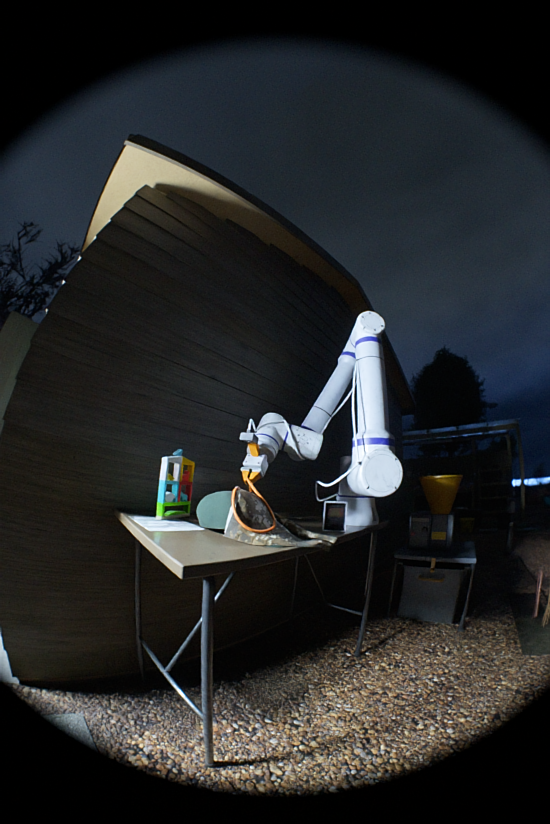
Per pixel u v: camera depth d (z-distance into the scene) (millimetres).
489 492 5422
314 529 758
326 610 1286
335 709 446
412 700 420
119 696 356
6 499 395
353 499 914
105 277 684
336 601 1420
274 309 1413
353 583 1758
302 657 788
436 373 9270
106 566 581
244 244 1278
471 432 5028
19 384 468
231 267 1175
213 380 1028
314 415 993
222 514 554
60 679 297
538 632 493
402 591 1130
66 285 575
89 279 635
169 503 646
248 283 1259
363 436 812
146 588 654
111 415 693
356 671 661
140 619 553
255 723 380
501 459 5420
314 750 265
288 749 273
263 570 1068
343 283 2116
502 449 14326
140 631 536
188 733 292
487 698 286
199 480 910
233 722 375
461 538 3038
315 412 998
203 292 1022
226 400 1063
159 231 855
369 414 839
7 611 284
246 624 929
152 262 829
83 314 626
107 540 607
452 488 1240
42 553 438
